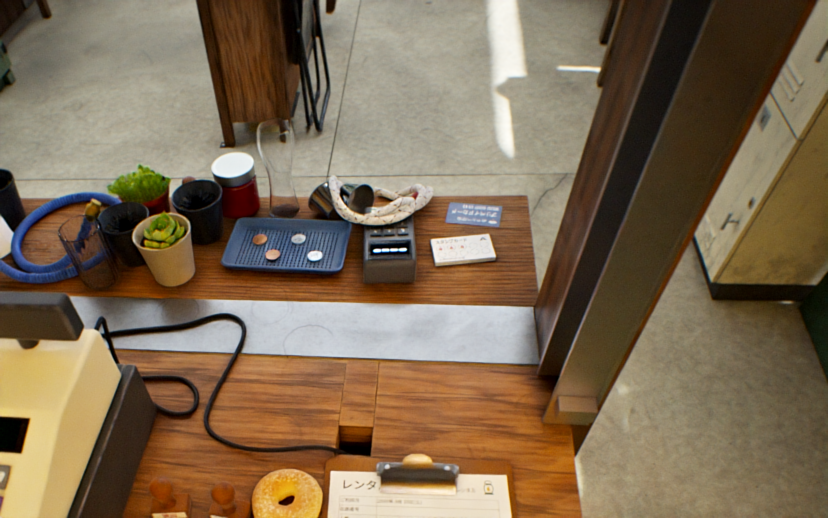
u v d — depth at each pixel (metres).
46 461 0.586
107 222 0.982
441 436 0.756
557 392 0.699
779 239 1.792
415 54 3.177
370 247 0.903
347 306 0.899
